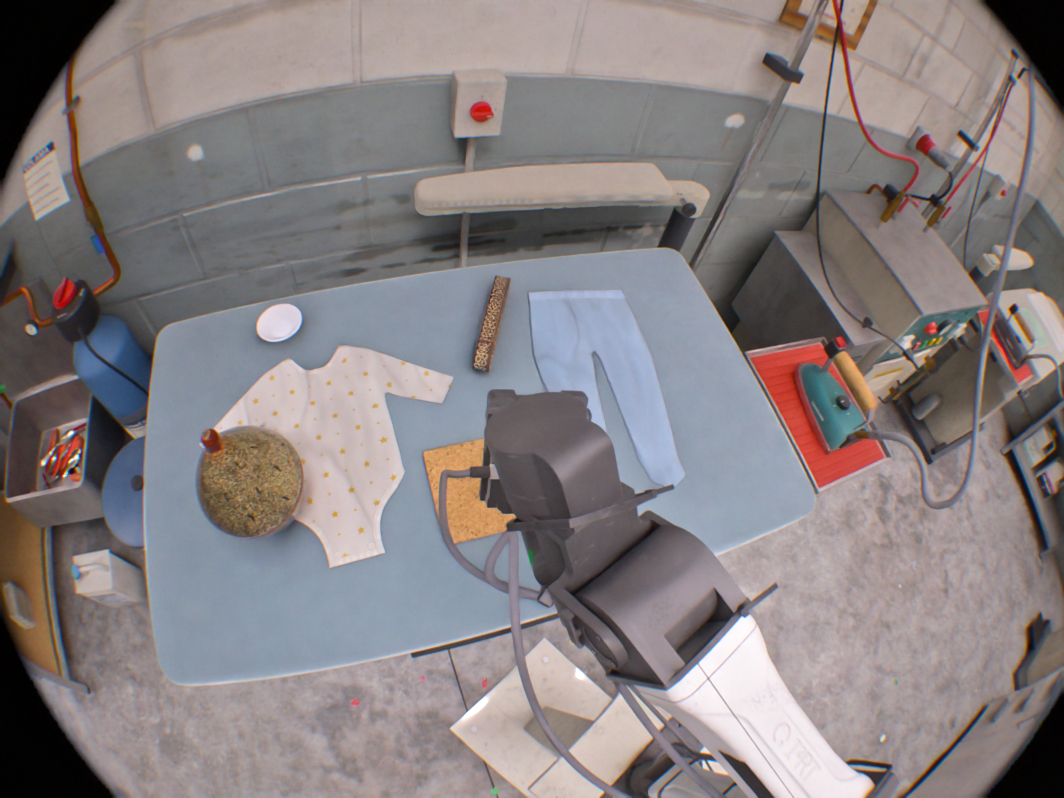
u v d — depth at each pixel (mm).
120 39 405
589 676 1411
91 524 1285
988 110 1120
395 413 793
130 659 1102
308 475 712
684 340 980
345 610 625
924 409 2025
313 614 613
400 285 931
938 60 920
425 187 875
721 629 234
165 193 737
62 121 445
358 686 1276
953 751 1212
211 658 542
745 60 904
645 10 759
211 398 743
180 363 762
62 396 959
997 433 2331
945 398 1990
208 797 935
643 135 1039
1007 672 1513
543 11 721
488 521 726
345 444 748
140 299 910
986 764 850
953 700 1445
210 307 1031
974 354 1785
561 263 1031
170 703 1077
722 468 844
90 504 894
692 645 251
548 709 1265
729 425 893
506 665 1391
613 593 241
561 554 288
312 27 609
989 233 1989
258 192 845
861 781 205
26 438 896
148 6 388
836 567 1725
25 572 937
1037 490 2014
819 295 1278
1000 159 1405
